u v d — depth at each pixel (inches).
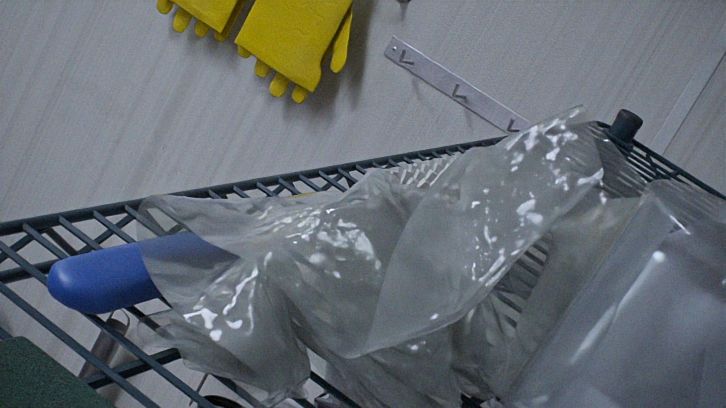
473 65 82.29
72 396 18.41
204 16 85.79
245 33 84.89
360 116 85.52
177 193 28.33
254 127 88.55
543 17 80.31
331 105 86.25
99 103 93.12
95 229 94.16
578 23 79.51
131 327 93.69
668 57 77.61
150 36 91.06
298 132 87.33
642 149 55.75
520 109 81.37
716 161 77.05
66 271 21.82
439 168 32.80
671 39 77.45
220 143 89.65
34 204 96.04
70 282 21.64
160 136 91.42
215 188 29.60
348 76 85.61
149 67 91.30
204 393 91.84
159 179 91.75
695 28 76.85
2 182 96.99
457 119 83.00
